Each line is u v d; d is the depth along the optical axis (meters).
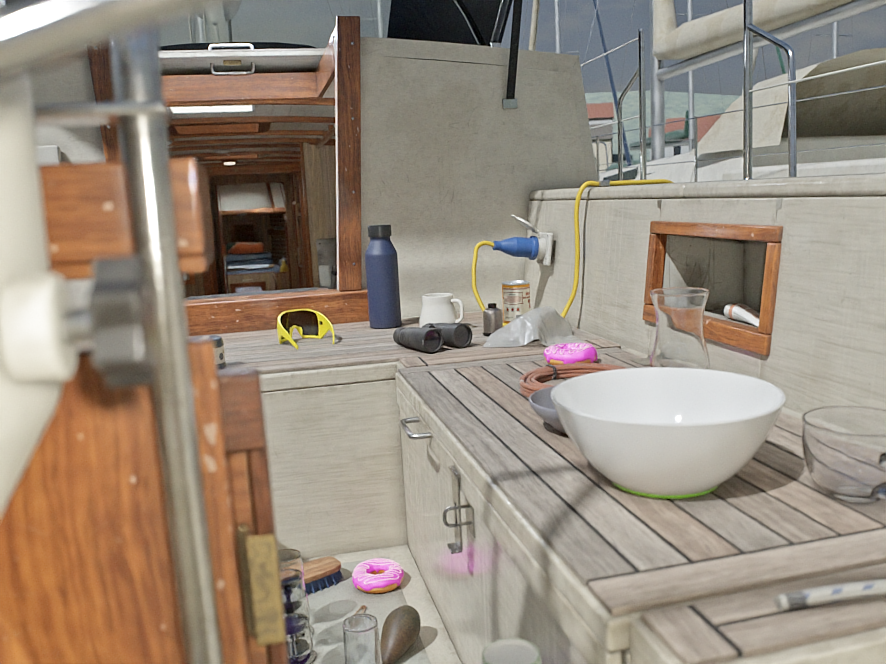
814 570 0.694
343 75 2.183
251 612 0.531
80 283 2.141
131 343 0.287
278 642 0.522
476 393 1.383
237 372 0.496
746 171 2.264
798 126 6.614
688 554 0.738
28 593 0.463
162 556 0.479
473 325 2.100
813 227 1.169
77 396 0.453
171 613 0.485
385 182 2.294
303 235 7.805
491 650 0.757
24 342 0.279
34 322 0.279
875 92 6.445
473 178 2.353
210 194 8.817
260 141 4.857
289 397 1.670
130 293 0.283
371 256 2.086
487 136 2.344
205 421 0.473
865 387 1.063
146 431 0.466
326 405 1.691
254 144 5.292
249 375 0.494
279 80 2.842
